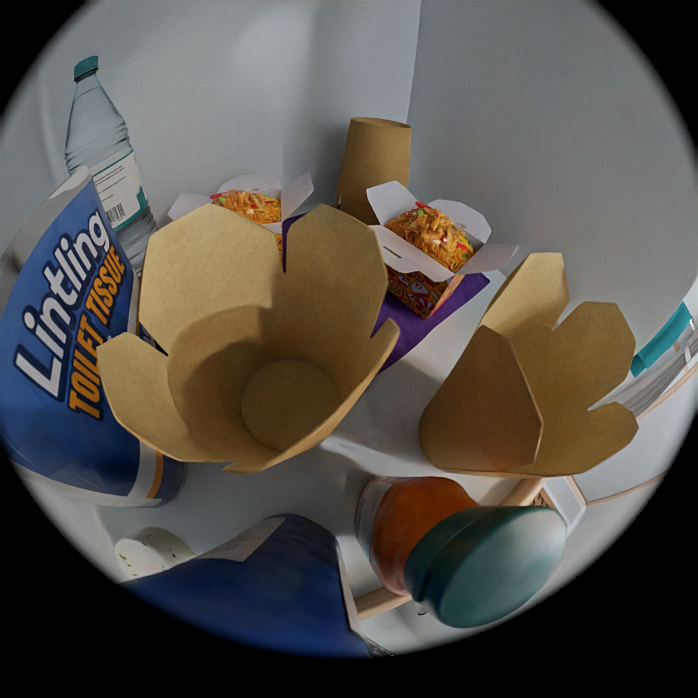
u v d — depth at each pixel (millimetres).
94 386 72
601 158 135
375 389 209
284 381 200
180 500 112
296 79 267
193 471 135
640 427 287
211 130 263
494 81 214
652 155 62
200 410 113
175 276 110
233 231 127
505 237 311
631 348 65
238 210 216
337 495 140
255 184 288
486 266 182
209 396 136
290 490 140
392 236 218
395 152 285
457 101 286
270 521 93
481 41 187
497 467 73
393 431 181
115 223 180
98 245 104
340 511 130
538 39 116
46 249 53
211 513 112
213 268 128
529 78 167
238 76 227
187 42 154
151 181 259
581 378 102
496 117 244
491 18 146
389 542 53
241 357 180
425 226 208
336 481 149
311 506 132
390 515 65
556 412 114
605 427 57
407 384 212
